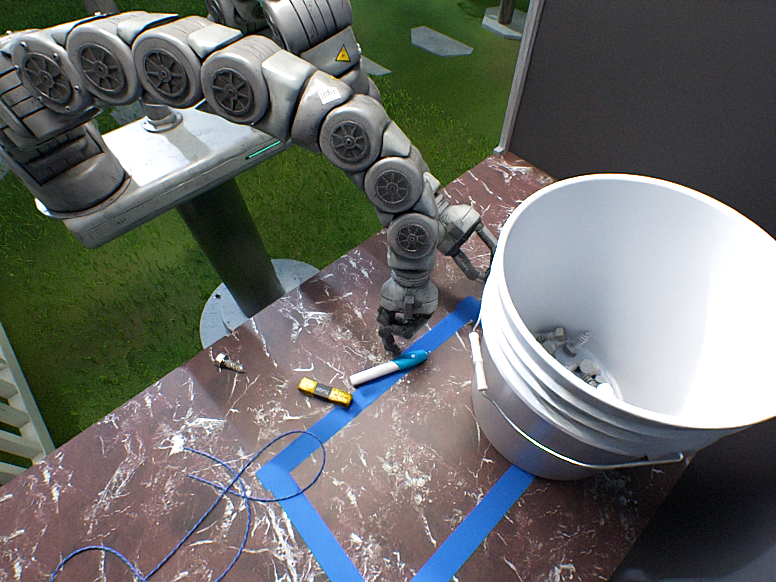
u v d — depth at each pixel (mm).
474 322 809
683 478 626
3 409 1221
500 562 590
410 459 671
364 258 906
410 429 698
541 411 433
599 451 461
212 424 712
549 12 811
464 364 761
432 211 550
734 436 588
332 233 1912
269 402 731
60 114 525
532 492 639
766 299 444
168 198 887
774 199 705
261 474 665
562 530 610
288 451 683
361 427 702
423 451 678
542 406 434
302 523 624
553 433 474
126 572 596
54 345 1622
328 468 667
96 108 573
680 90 718
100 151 801
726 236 474
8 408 1246
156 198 869
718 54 651
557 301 704
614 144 863
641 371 660
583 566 585
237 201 1117
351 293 856
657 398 615
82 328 1668
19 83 510
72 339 1641
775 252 431
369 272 885
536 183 1023
